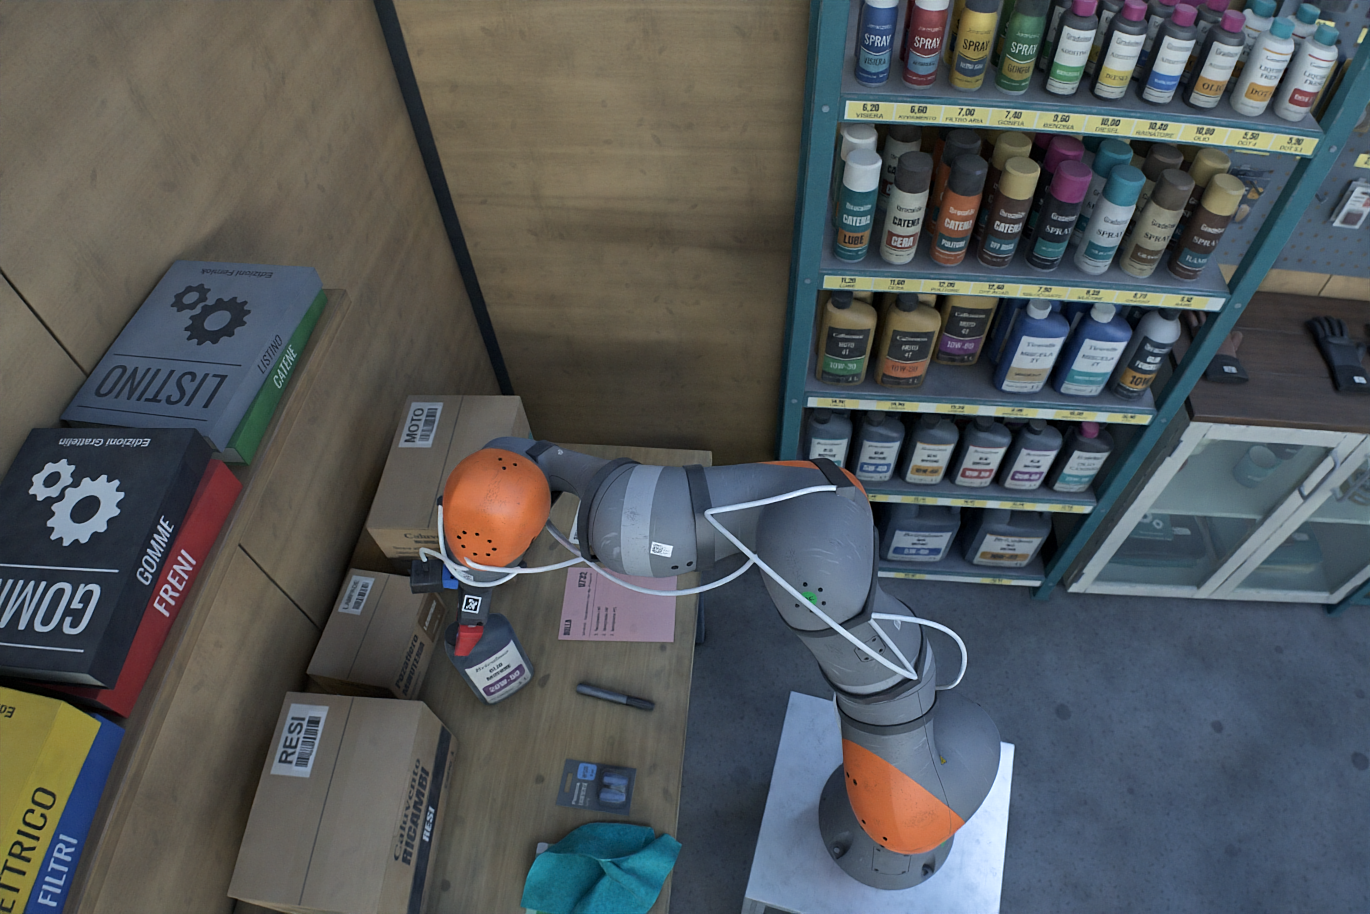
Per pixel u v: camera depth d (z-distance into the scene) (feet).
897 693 3.135
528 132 5.645
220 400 2.797
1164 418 5.521
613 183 5.942
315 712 3.853
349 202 4.876
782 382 7.358
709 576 8.094
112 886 3.083
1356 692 7.106
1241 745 6.899
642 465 3.158
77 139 2.753
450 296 6.609
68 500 2.460
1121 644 7.528
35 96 2.526
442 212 6.280
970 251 4.834
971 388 5.660
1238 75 3.788
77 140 2.754
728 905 6.354
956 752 3.398
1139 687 7.273
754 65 5.103
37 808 1.933
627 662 4.657
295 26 4.094
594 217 6.211
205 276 3.204
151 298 3.142
